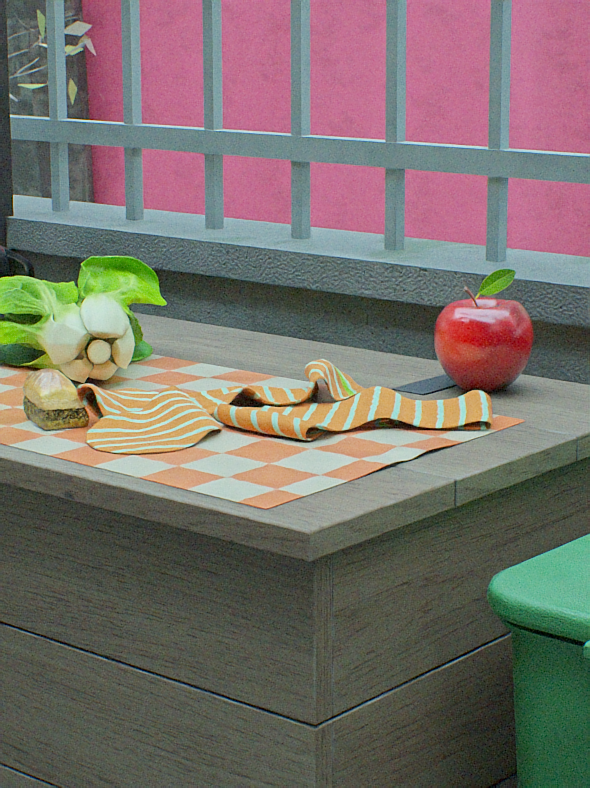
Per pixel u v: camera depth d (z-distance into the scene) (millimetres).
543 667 1172
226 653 1196
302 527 1111
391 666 1211
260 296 1844
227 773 1215
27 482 1266
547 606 1147
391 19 1746
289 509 1149
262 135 1871
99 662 1280
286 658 1162
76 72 4449
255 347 1652
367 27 3921
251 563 1167
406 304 1726
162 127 1961
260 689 1181
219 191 1938
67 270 2022
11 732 1359
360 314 1764
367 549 1172
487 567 1285
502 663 1319
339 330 1785
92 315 1463
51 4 2043
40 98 4411
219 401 1412
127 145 1999
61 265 2027
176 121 4306
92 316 1462
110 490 1213
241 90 4222
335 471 1233
